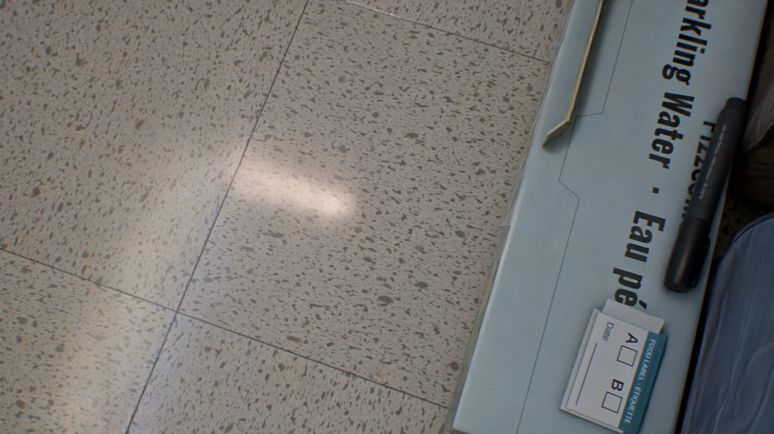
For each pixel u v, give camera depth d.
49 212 0.659
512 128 0.670
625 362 0.484
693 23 0.553
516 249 0.512
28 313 0.636
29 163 0.671
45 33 0.705
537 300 0.503
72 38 0.703
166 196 0.660
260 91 0.685
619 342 0.487
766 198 0.600
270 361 0.621
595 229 0.514
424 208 0.652
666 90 0.540
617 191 0.521
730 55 0.546
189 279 0.641
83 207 0.659
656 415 0.482
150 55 0.697
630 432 0.473
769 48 0.579
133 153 0.672
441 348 0.621
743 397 0.416
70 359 0.625
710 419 0.449
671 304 0.500
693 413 0.479
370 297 0.633
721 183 0.505
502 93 0.679
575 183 0.523
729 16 0.554
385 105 0.678
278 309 0.632
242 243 0.648
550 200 0.520
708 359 0.486
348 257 0.642
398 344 0.622
